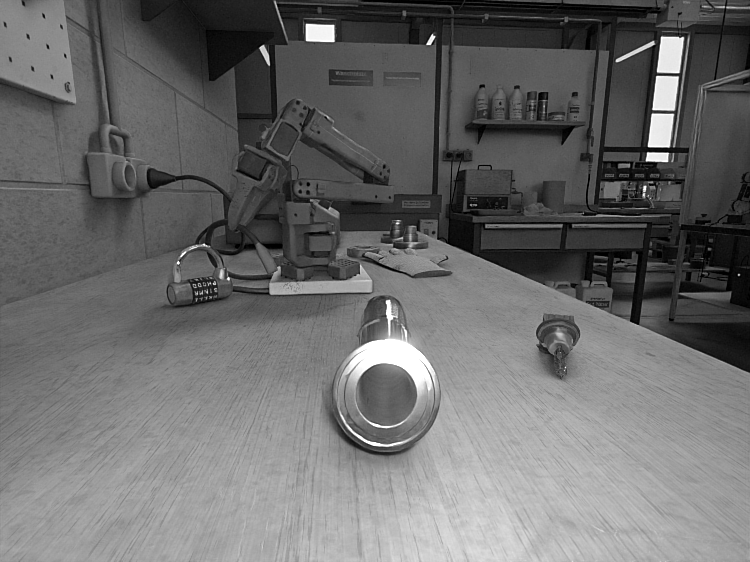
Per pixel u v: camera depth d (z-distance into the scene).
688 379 0.305
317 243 0.569
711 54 14.048
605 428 0.240
